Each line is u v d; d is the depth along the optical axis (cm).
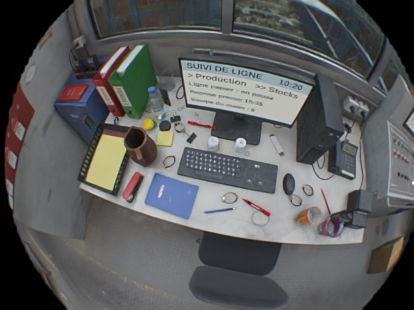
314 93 72.3
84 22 62.4
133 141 81.9
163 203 80.1
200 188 84.2
